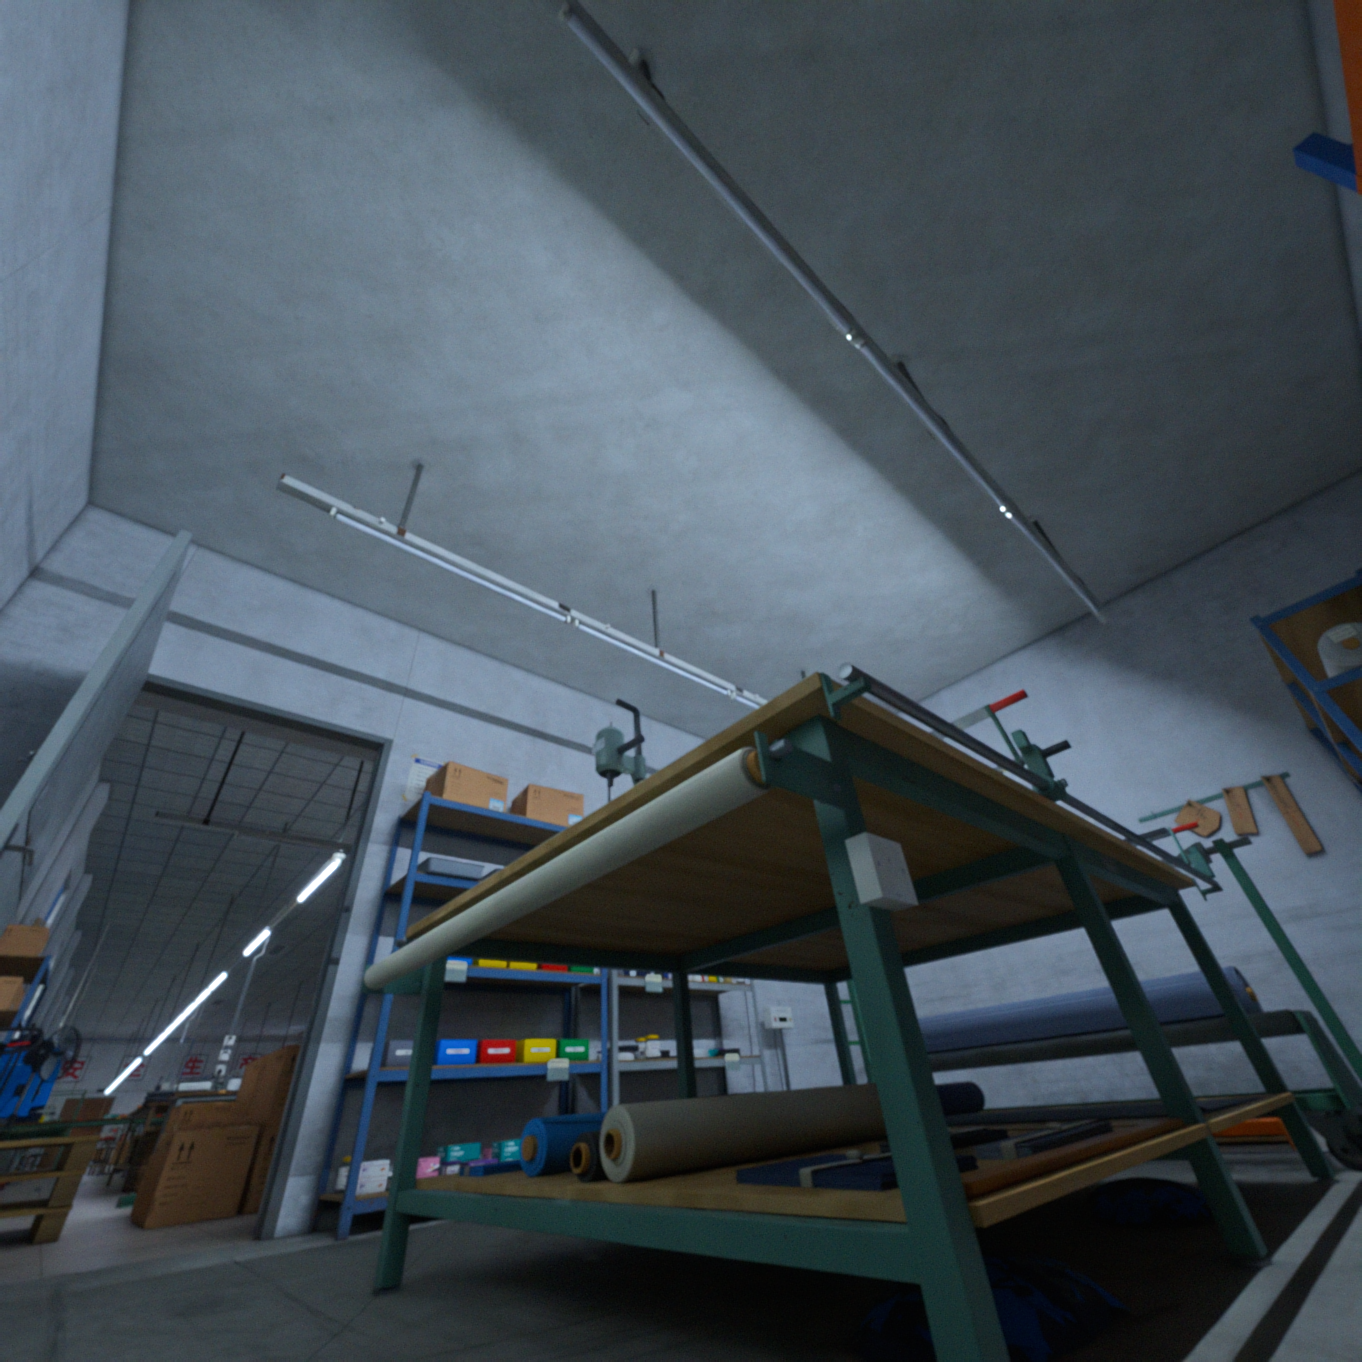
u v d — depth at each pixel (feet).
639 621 14.052
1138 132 7.336
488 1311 3.959
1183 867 6.029
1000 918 7.593
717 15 6.286
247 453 9.897
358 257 7.795
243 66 6.325
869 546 12.650
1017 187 7.707
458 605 13.170
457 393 9.349
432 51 6.343
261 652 11.140
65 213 6.374
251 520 10.968
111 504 10.478
